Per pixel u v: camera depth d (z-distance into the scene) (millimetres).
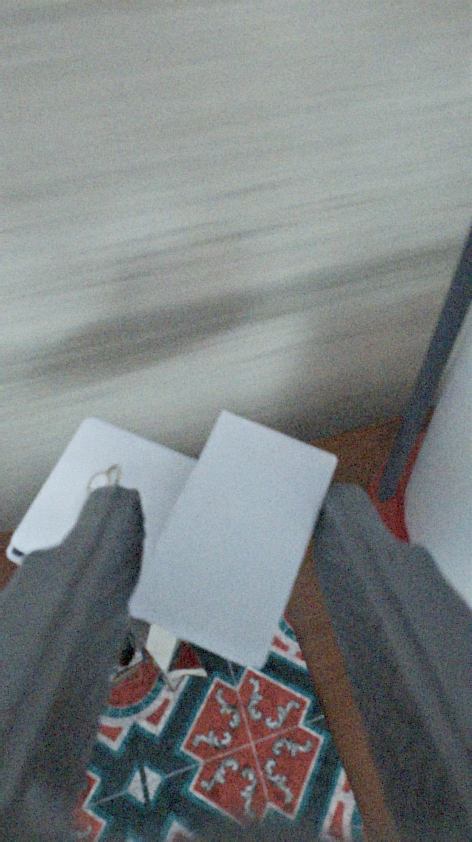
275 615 109
